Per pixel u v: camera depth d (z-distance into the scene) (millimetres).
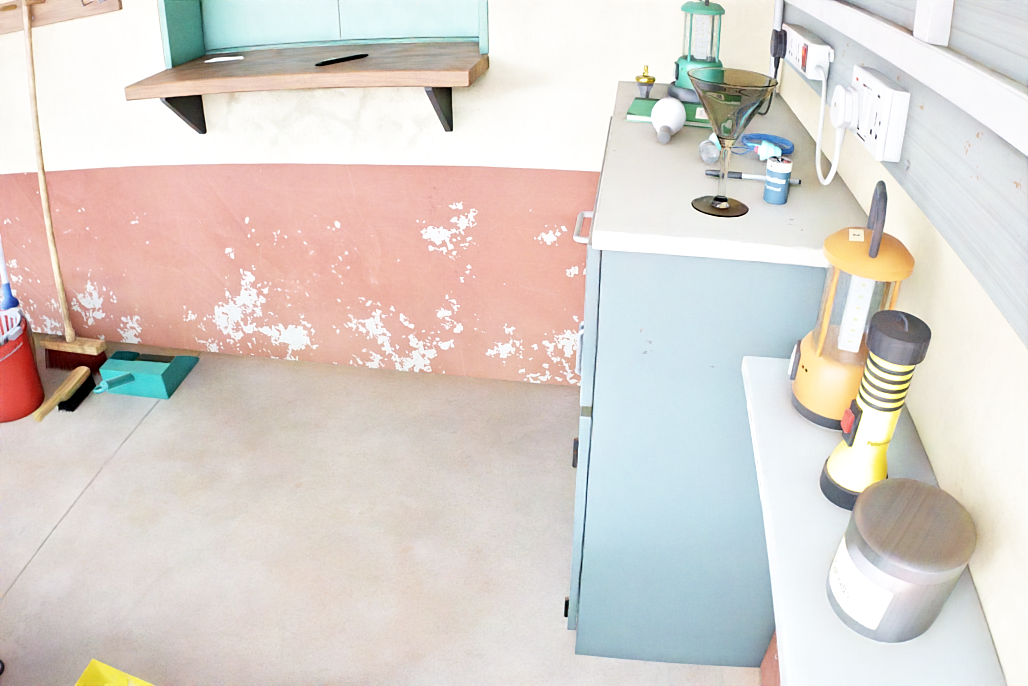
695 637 1228
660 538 1111
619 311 919
